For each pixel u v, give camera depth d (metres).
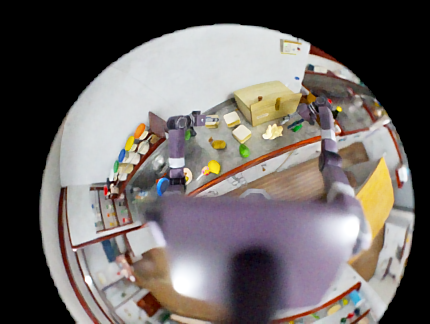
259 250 0.104
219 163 0.718
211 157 0.727
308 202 0.098
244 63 0.232
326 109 0.190
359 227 0.100
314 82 0.313
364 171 0.636
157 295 2.937
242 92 0.425
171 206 0.132
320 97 0.174
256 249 0.107
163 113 0.473
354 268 1.110
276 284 0.058
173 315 2.756
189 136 0.712
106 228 0.614
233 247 0.117
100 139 0.284
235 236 0.115
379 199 0.341
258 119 0.538
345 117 0.330
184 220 0.129
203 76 0.301
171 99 0.393
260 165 0.816
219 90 0.454
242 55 0.164
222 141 0.628
